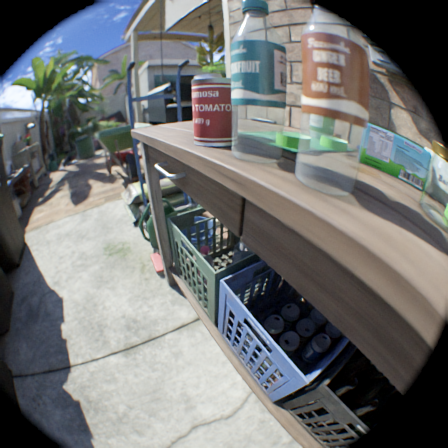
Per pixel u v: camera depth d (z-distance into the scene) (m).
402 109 0.248
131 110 1.057
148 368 0.694
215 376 0.670
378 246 0.099
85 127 5.102
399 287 0.082
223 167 0.223
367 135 0.238
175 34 2.581
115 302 0.966
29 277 1.066
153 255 1.206
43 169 3.045
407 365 0.086
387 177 0.226
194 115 0.285
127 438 0.423
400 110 0.254
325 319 0.556
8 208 1.080
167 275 1.005
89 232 1.492
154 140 0.415
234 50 0.158
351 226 0.118
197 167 0.278
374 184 0.191
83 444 0.335
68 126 5.262
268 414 0.515
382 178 0.217
